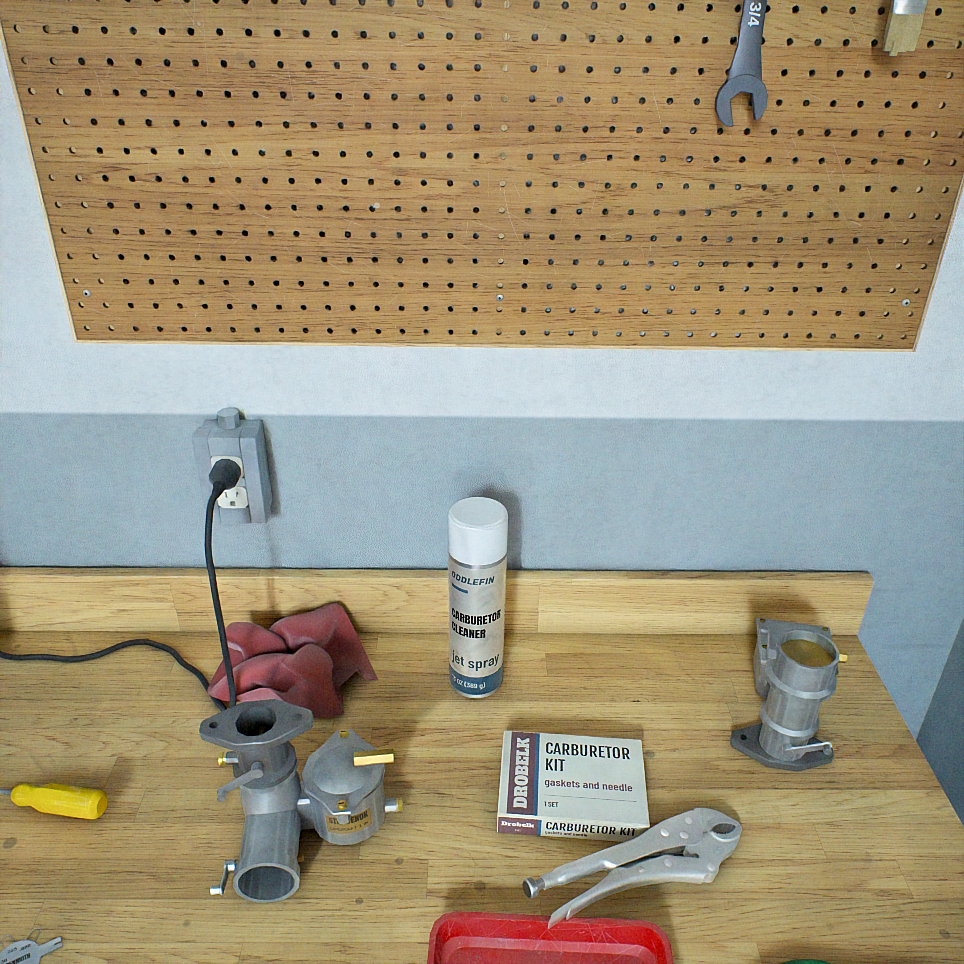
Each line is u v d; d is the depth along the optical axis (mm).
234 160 836
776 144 834
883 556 1119
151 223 866
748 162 842
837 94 812
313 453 1031
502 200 858
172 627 1131
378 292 905
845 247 886
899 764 968
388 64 795
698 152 837
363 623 1131
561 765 924
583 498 1068
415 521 1083
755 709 1035
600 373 982
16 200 877
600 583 1101
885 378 989
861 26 783
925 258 893
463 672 1027
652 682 1070
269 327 924
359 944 785
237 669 1009
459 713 1022
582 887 836
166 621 1125
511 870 850
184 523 1081
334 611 1086
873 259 893
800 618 1134
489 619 985
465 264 891
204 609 1116
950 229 876
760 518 1086
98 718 1007
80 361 967
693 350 969
